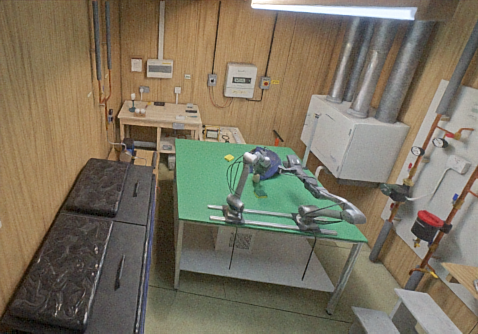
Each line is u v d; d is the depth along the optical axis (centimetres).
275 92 309.8
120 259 123.8
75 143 182.4
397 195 176.5
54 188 151.1
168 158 316.3
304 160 207.4
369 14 65.7
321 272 180.4
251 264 185.8
